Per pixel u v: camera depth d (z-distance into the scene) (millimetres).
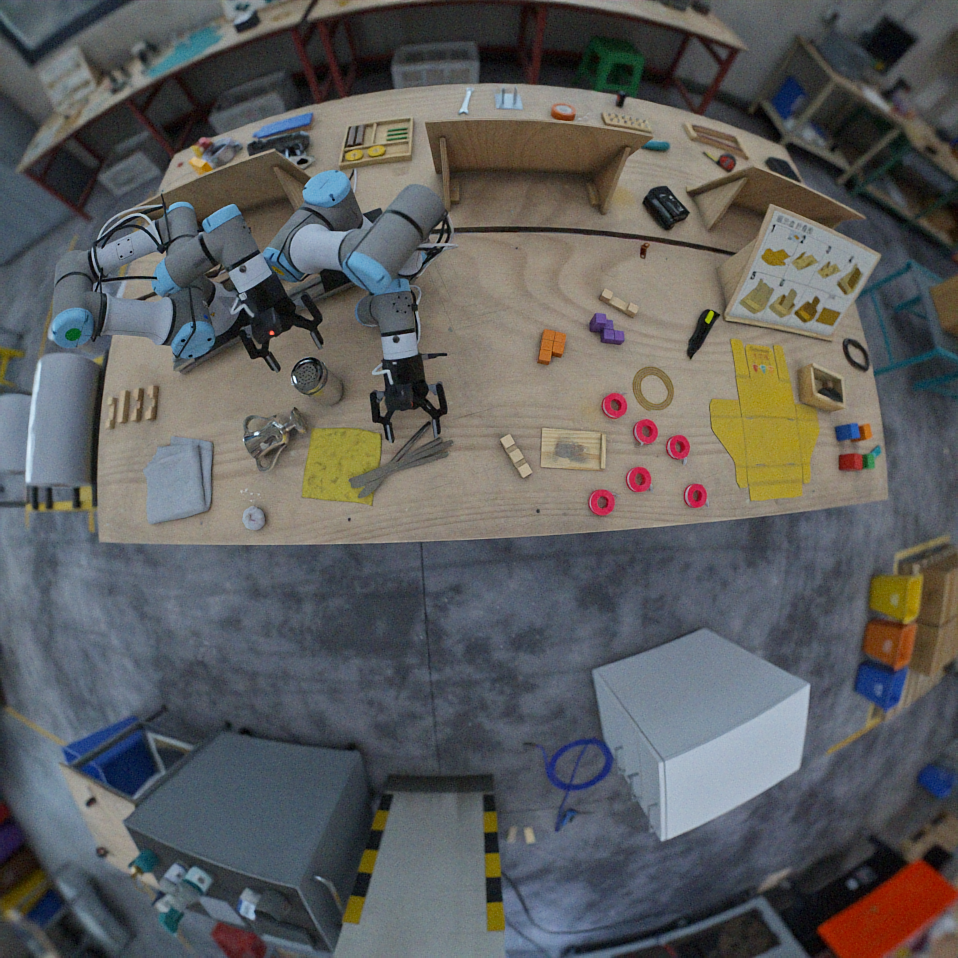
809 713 1513
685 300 776
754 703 889
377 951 545
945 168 854
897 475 1565
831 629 1533
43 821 1423
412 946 578
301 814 954
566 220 782
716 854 1474
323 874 777
